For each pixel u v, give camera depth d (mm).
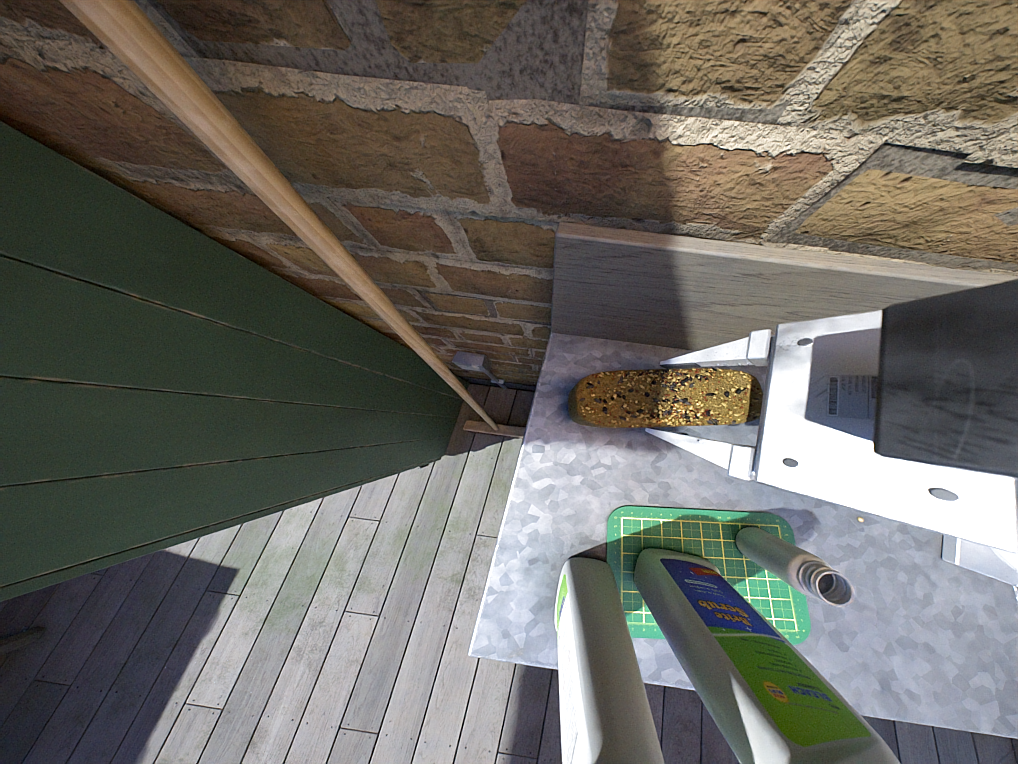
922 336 68
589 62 116
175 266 254
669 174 157
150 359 251
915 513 95
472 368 702
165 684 858
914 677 261
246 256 326
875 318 120
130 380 243
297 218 168
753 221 182
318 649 897
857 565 292
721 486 316
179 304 262
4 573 204
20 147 175
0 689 844
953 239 178
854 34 98
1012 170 135
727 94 120
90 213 205
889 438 68
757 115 127
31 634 870
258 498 382
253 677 870
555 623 256
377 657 895
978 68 102
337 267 207
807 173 147
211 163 194
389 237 253
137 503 265
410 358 683
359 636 912
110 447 240
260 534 1005
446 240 246
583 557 288
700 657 162
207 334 287
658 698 879
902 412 67
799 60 107
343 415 504
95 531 243
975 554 287
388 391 624
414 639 913
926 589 286
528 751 829
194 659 881
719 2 95
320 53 126
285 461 410
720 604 203
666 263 199
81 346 214
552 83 125
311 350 410
